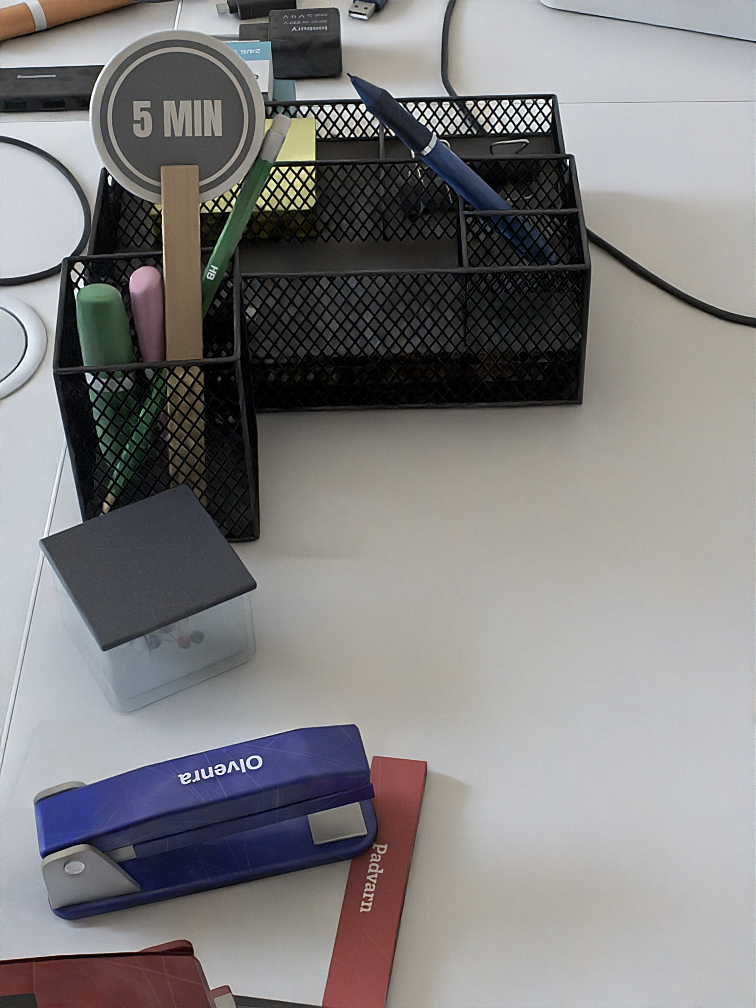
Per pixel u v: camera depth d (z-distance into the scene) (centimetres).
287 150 89.9
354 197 85.5
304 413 84.0
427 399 83.4
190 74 73.3
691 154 97.3
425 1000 63.0
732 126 99.0
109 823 62.9
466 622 74.9
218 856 65.7
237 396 83.1
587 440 82.2
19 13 111.2
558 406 83.8
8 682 75.7
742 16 105.3
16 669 73.9
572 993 63.0
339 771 63.5
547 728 71.0
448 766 69.9
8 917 64.9
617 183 95.6
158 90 73.3
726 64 104.7
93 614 69.7
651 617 74.8
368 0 109.4
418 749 70.5
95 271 76.8
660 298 89.0
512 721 71.3
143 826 62.9
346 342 82.1
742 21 105.5
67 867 62.8
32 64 110.0
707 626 74.3
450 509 79.4
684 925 64.7
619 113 100.2
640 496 79.6
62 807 63.8
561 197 85.6
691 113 100.0
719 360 85.7
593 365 85.7
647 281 89.9
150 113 73.5
